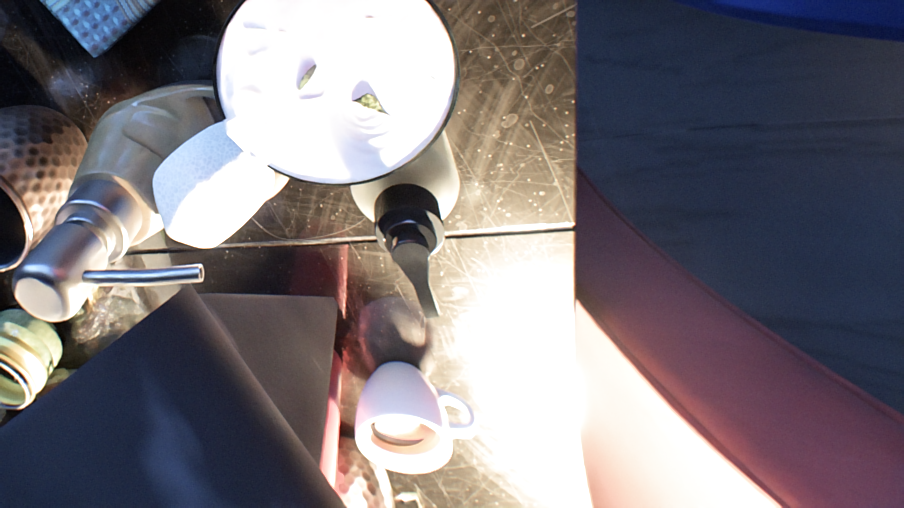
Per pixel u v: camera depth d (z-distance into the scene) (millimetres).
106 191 254
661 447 385
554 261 338
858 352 1074
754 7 508
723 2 536
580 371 474
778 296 1055
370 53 179
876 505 273
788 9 486
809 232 993
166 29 334
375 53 178
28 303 220
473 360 391
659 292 355
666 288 357
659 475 417
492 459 433
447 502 471
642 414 382
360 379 429
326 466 338
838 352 1081
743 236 1017
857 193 954
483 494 454
